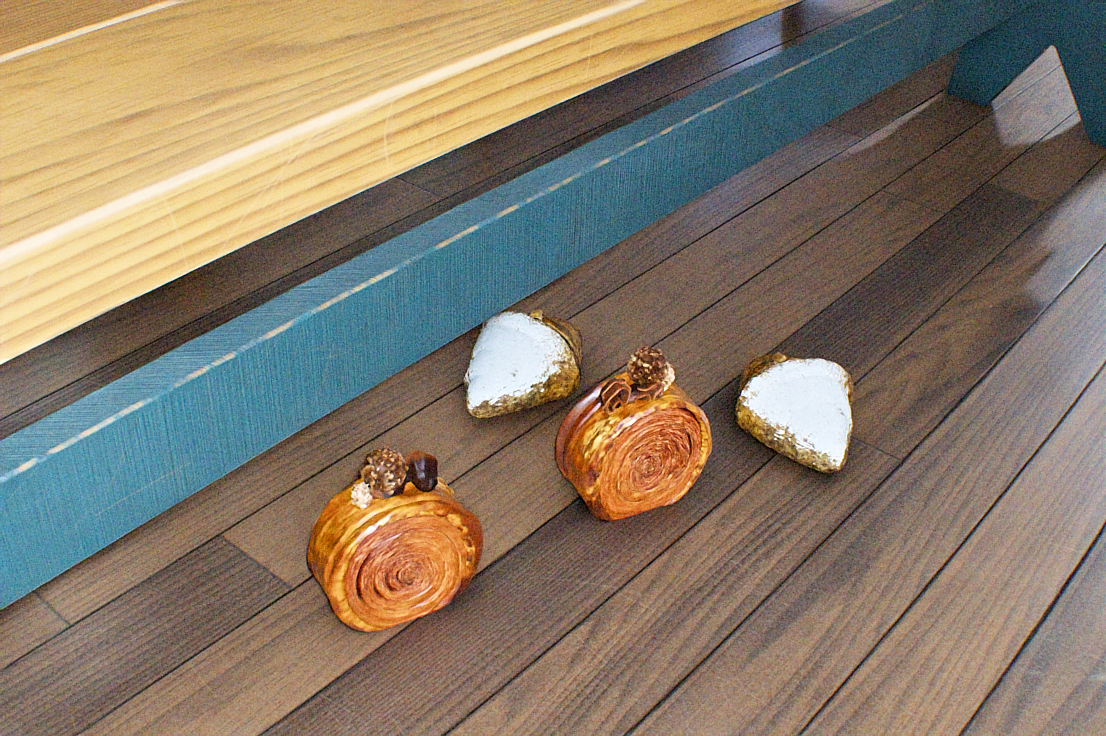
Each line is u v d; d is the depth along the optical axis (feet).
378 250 2.385
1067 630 2.823
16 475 1.822
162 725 2.540
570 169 2.692
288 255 4.156
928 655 2.762
